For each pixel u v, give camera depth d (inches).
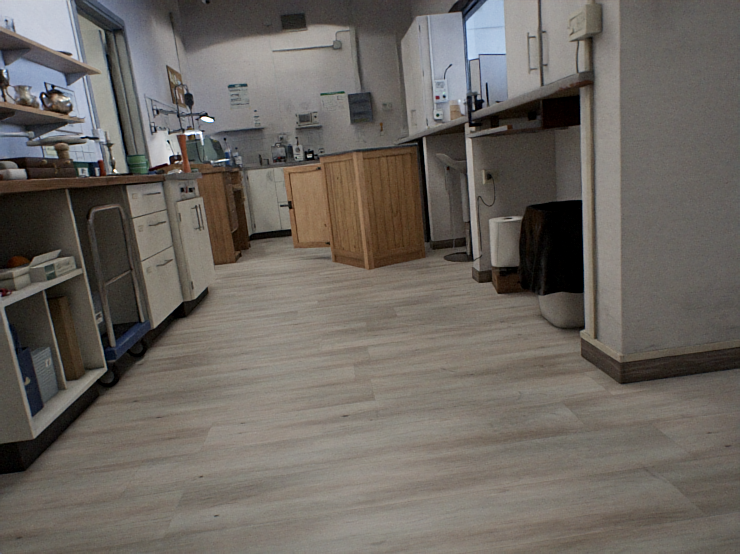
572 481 50.48
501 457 55.63
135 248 101.46
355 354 90.46
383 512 48.93
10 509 55.95
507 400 68.06
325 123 277.65
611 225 67.43
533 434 59.40
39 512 54.84
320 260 187.07
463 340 91.59
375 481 53.81
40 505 56.07
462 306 112.01
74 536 50.37
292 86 272.72
